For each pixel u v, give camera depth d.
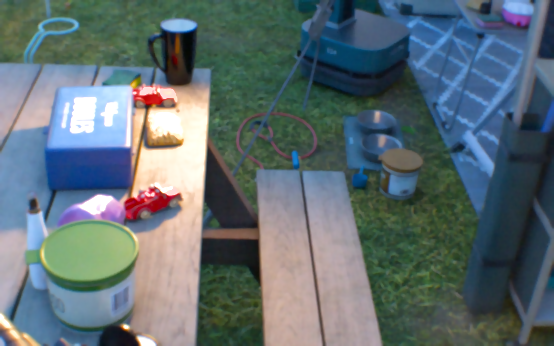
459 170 3.046
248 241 1.941
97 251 1.133
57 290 1.103
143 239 1.351
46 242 1.142
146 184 1.499
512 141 2.024
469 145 3.084
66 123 1.496
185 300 1.224
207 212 2.442
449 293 2.411
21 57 3.709
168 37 1.792
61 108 1.547
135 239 1.161
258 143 3.136
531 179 2.078
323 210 1.988
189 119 1.733
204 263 1.971
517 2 3.143
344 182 2.108
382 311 2.322
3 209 1.396
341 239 1.887
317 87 3.607
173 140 1.623
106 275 1.086
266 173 2.122
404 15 4.517
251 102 3.436
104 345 1.078
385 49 3.409
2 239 1.321
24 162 1.537
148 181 1.509
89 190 1.468
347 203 2.022
